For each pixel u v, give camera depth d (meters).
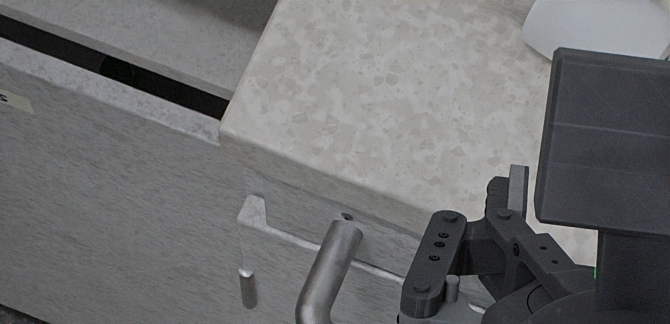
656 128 0.508
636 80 0.505
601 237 0.527
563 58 0.506
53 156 1.238
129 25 1.115
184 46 1.111
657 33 0.784
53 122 1.181
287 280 0.962
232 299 1.371
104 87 1.120
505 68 0.826
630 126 0.508
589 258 0.797
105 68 1.304
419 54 0.826
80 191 1.281
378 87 0.820
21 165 1.279
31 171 1.283
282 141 0.809
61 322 1.614
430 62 0.825
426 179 0.806
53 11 1.116
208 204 1.208
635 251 0.523
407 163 0.808
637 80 0.505
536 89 0.823
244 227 0.915
